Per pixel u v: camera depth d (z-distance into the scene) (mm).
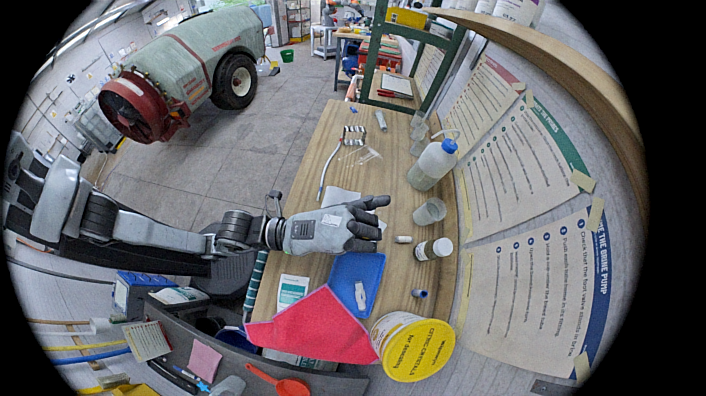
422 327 205
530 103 130
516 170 188
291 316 293
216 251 469
